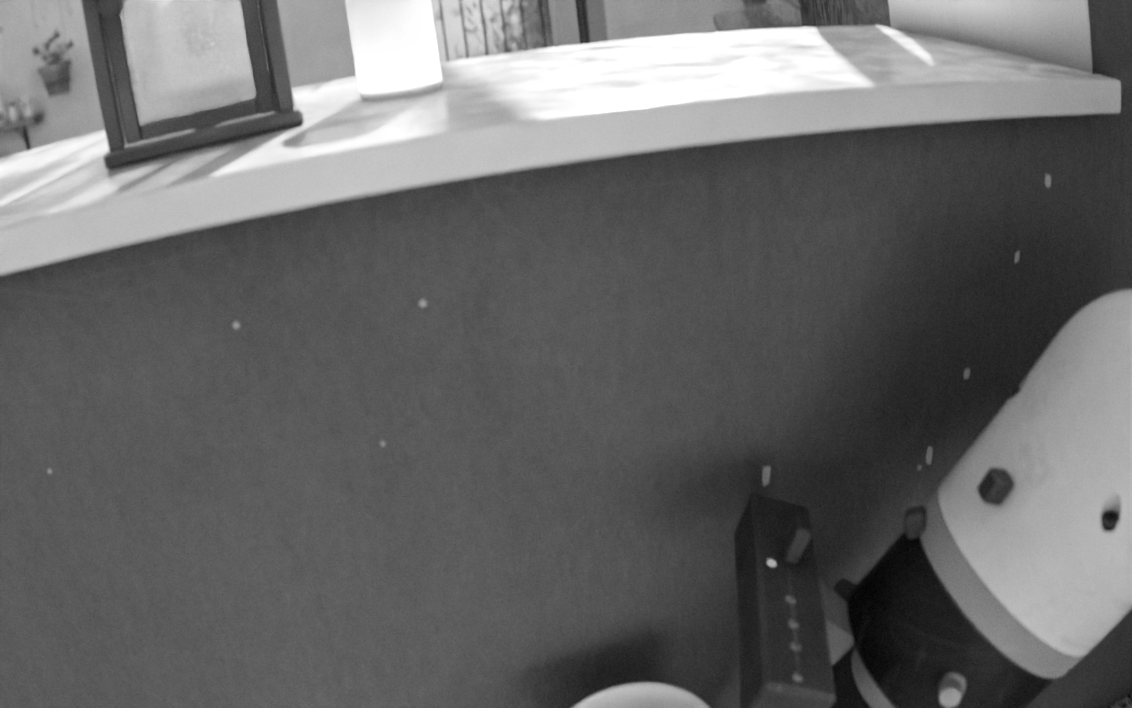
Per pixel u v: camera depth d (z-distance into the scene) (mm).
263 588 442
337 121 413
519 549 455
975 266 435
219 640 451
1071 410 281
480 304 401
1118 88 382
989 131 405
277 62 405
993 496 298
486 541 450
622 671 501
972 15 494
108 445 399
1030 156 414
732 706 531
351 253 383
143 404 394
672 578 479
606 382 426
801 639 332
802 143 393
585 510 452
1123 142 420
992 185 417
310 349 397
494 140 351
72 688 450
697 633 499
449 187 378
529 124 351
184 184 339
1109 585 273
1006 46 471
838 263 421
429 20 450
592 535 459
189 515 419
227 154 379
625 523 459
